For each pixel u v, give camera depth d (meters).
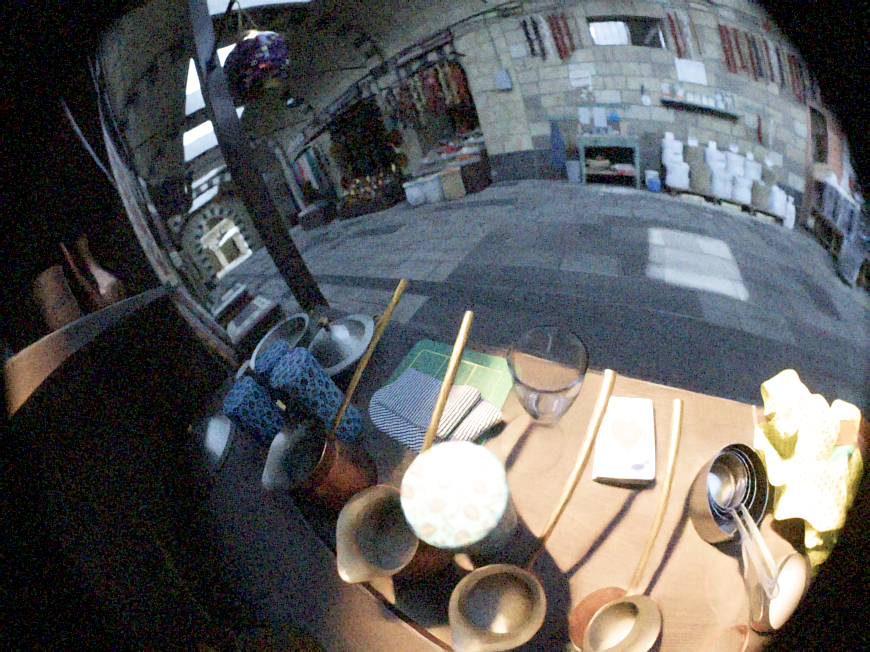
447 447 0.141
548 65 2.548
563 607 0.117
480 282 2.031
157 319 0.338
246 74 0.204
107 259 0.193
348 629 0.116
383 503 0.196
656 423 0.204
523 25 2.113
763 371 0.601
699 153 1.839
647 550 0.094
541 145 3.650
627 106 2.309
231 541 0.188
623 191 2.825
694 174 1.948
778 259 0.903
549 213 2.746
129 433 0.188
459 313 1.815
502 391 0.308
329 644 0.101
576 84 2.550
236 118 0.393
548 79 2.735
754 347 0.716
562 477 0.210
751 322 0.811
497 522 0.102
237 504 0.234
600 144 2.709
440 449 0.141
